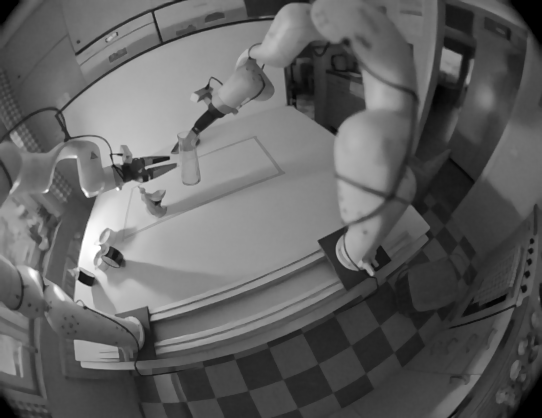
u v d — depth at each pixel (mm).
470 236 1062
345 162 222
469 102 1050
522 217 411
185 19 662
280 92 1222
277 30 234
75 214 1083
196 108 1092
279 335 436
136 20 518
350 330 991
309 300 447
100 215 868
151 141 1114
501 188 619
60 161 848
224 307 501
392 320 953
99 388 489
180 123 1121
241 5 701
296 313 458
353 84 1579
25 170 126
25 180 130
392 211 232
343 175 241
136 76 750
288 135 1018
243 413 713
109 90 714
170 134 1146
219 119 1221
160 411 672
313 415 655
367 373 771
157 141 1136
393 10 735
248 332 435
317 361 905
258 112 1291
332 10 124
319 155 868
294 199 718
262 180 808
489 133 939
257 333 444
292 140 979
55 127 663
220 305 506
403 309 904
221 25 715
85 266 644
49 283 216
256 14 2698
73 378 354
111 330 305
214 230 680
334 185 734
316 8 136
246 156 940
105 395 487
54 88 478
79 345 380
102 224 813
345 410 558
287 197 729
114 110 824
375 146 173
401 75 144
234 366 946
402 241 495
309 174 793
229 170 888
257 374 899
